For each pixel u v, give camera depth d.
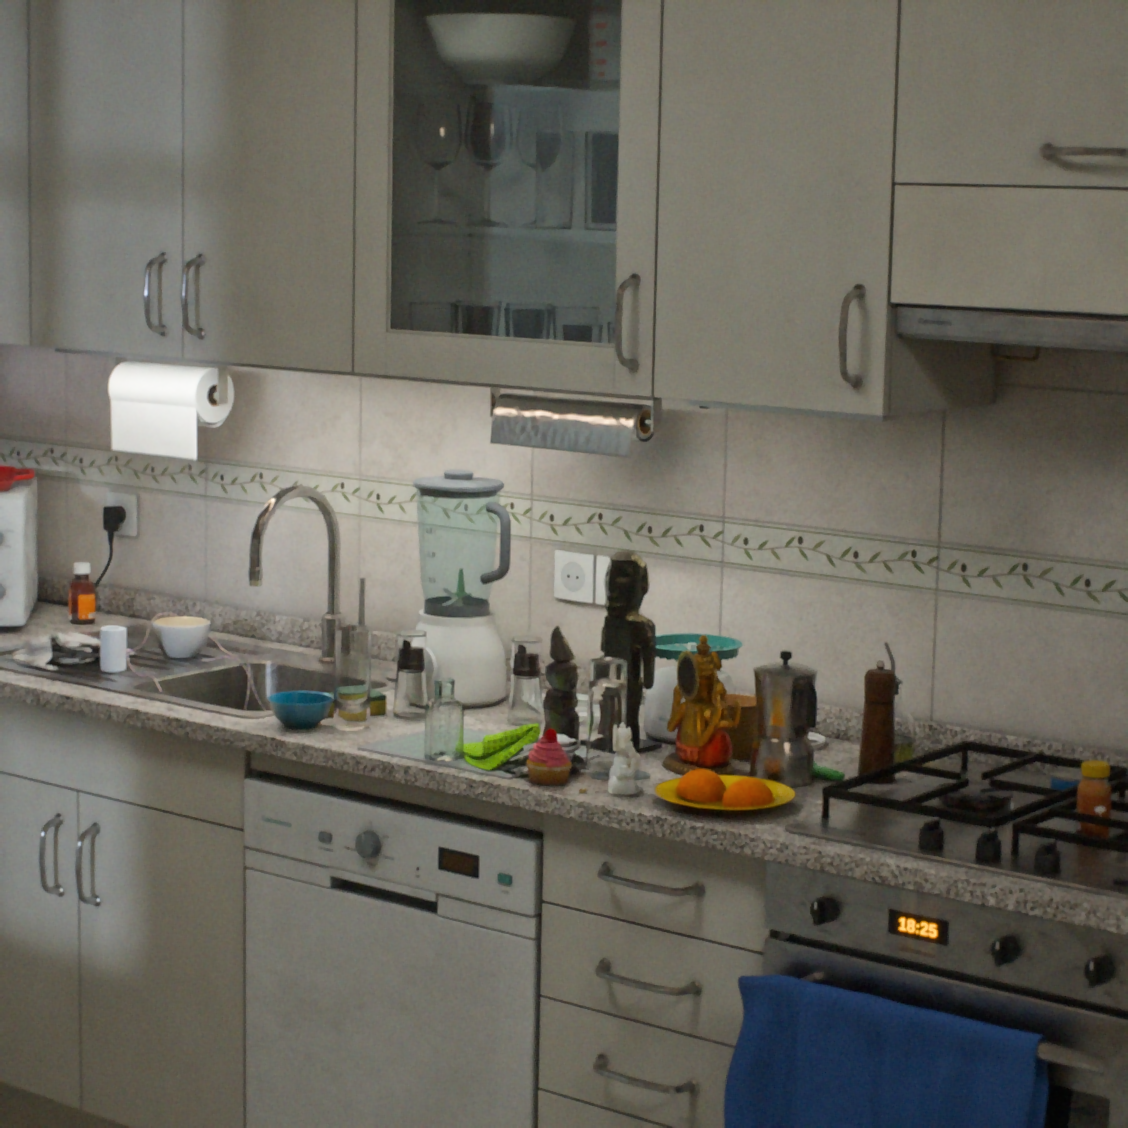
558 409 4.093
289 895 4.007
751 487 4.090
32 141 4.573
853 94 3.521
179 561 4.927
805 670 3.681
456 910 3.792
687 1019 3.556
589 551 4.306
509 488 4.399
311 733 3.978
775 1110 3.391
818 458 4.006
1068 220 3.343
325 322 4.177
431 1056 3.855
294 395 4.692
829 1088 3.314
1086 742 3.769
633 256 3.780
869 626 3.981
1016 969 3.199
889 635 3.960
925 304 3.606
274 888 4.026
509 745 3.773
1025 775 3.764
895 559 3.939
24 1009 4.454
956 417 3.847
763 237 3.636
